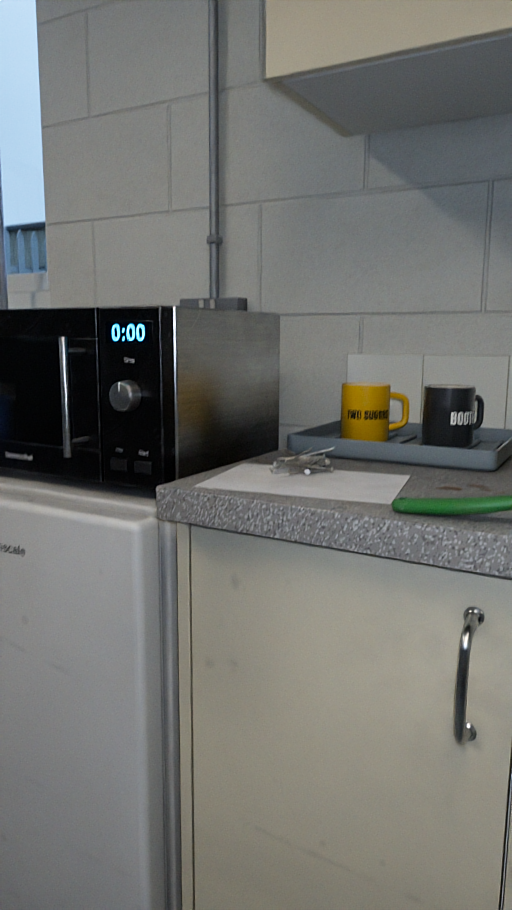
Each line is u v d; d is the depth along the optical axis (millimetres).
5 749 1030
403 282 1217
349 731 763
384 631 724
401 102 1020
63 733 957
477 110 1052
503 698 670
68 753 958
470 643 642
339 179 1249
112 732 907
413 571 698
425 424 1055
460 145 1136
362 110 1056
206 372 981
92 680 911
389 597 715
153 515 899
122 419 934
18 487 1026
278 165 1305
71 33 1506
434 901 741
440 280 1184
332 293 1288
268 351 1142
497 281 1138
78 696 930
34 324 992
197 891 919
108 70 1470
